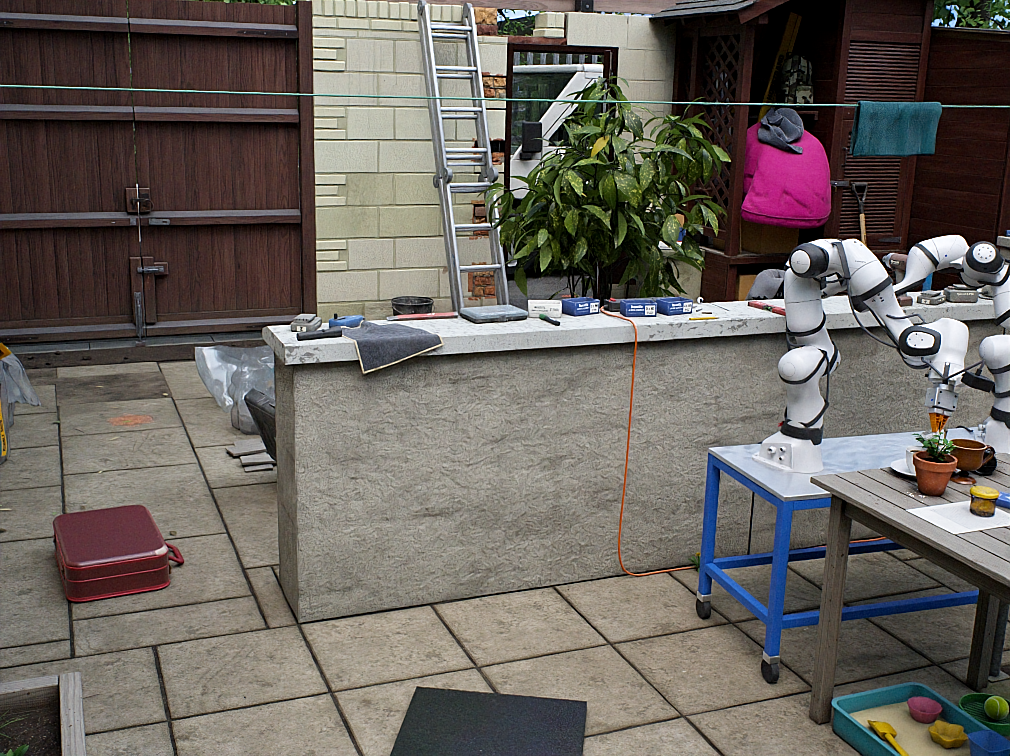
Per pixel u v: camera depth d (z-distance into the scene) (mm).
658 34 8386
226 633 3662
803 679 3478
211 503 4781
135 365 7038
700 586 3825
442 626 3749
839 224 8250
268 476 5126
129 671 3413
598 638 3692
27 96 6990
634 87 8417
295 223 7794
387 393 3665
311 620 3759
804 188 7759
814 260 3289
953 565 2694
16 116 6952
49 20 6892
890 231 8461
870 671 3527
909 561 4371
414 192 7986
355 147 7754
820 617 3171
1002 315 3726
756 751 3081
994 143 7705
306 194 7713
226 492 4915
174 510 4695
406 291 8140
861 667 3550
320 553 3712
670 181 6300
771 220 7734
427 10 7529
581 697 3334
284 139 7628
